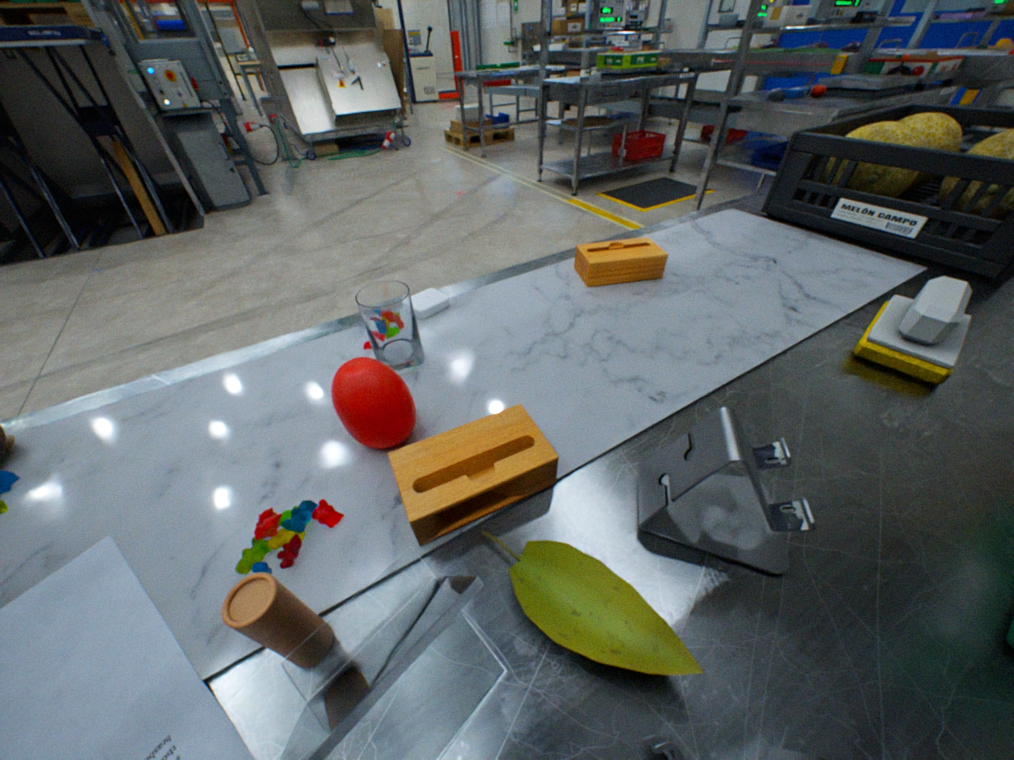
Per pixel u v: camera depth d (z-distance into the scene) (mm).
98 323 2074
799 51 2924
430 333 407
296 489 270
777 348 369
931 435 291
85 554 239
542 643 200
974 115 649
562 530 245
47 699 186
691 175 3772
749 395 328
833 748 168
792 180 580
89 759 170
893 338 342
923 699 179
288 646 172
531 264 528
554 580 220
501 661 195
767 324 399
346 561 231
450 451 250
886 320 363
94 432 317
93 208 3952
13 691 189
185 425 319
